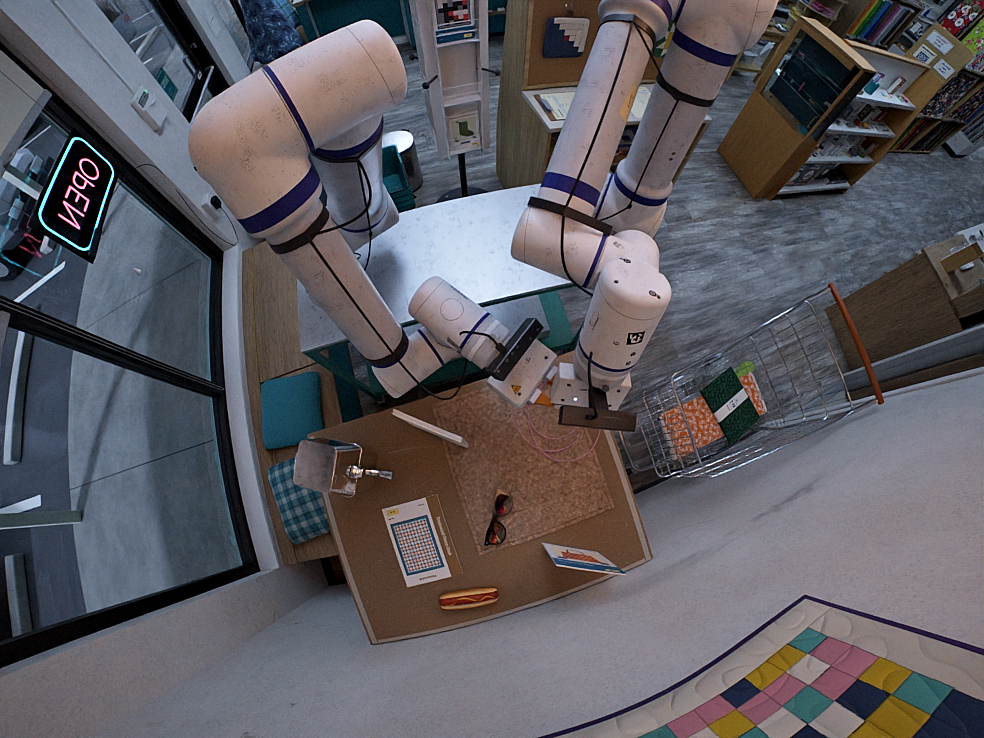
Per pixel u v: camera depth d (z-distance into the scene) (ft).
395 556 2.735
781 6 12.060
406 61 9.409
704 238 7.308
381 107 1.248
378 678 1.909
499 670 1.758
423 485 2.892
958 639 0.502
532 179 5.716
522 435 2.965
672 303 6.858
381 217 2.752
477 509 2.824
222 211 5.090
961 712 0.319
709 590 1.776
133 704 1.366
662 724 0.865
